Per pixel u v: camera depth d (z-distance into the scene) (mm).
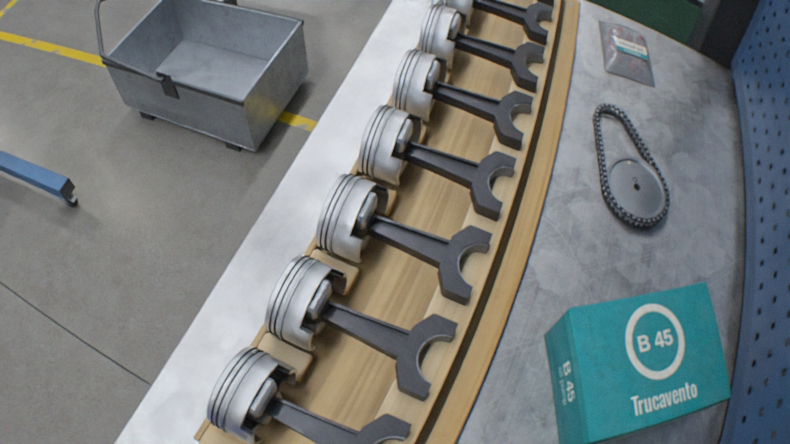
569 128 707
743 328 459
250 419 568
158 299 1703
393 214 678
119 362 1615
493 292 597
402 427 488
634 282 568
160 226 1844
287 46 1789
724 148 623
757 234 488
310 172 753
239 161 1922
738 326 486
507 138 639
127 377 1585
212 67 2131
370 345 552
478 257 585
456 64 790
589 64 762
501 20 826
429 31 727
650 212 596
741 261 528
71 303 1753
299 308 545
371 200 594
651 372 430
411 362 520
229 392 509
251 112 1744
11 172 1935
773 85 490
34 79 2412
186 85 1742
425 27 728
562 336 509
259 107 1780
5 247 1928
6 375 1654
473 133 718
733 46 690
